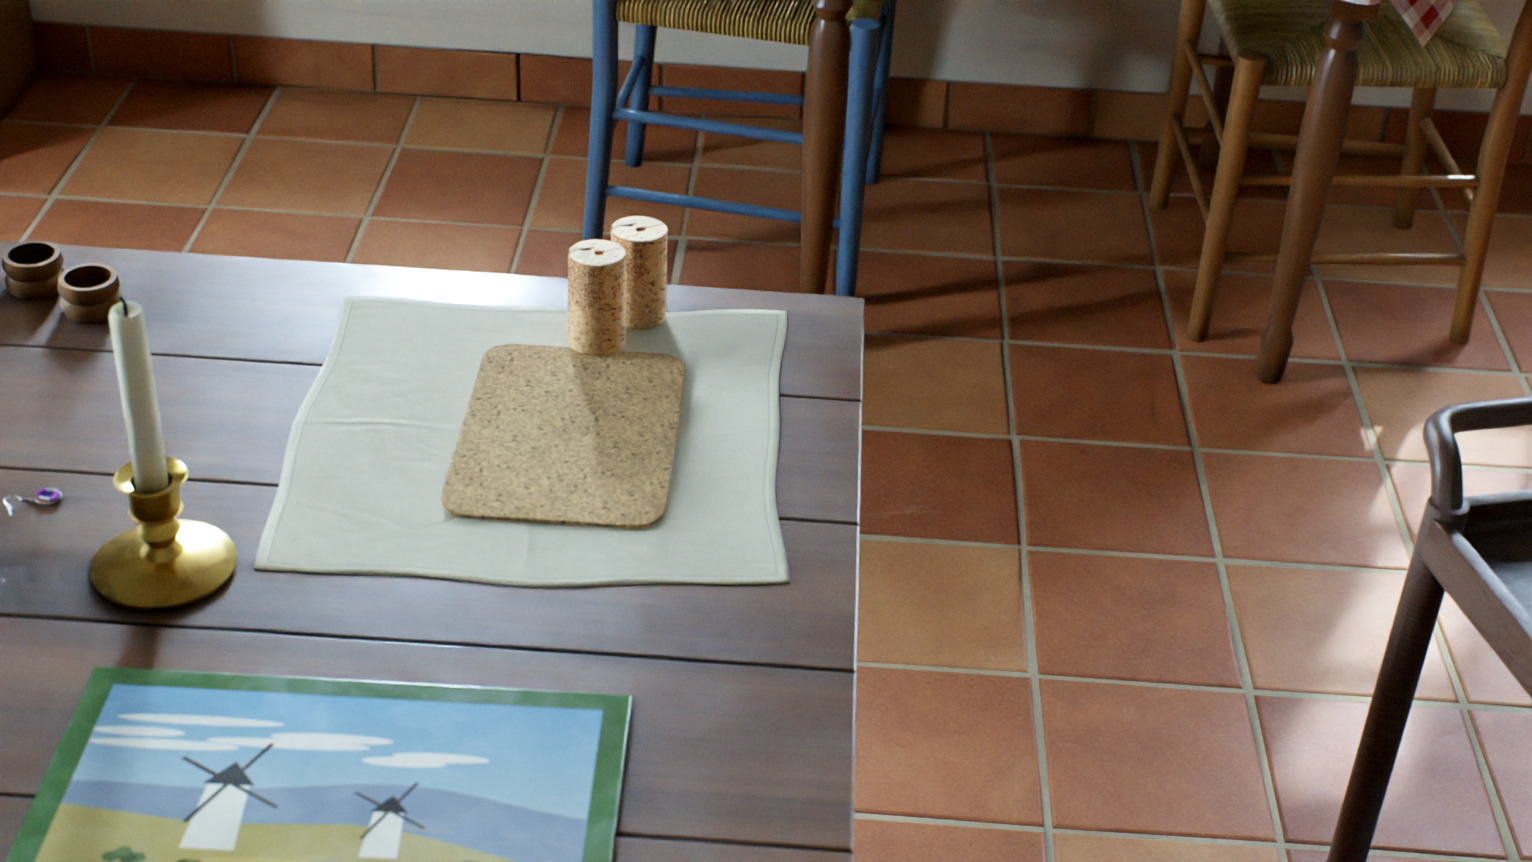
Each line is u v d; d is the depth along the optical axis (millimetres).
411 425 1559
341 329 1665
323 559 1422
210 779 1238
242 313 1680
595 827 1219
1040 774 2364
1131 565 2688
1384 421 2995
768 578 1426
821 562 1445
